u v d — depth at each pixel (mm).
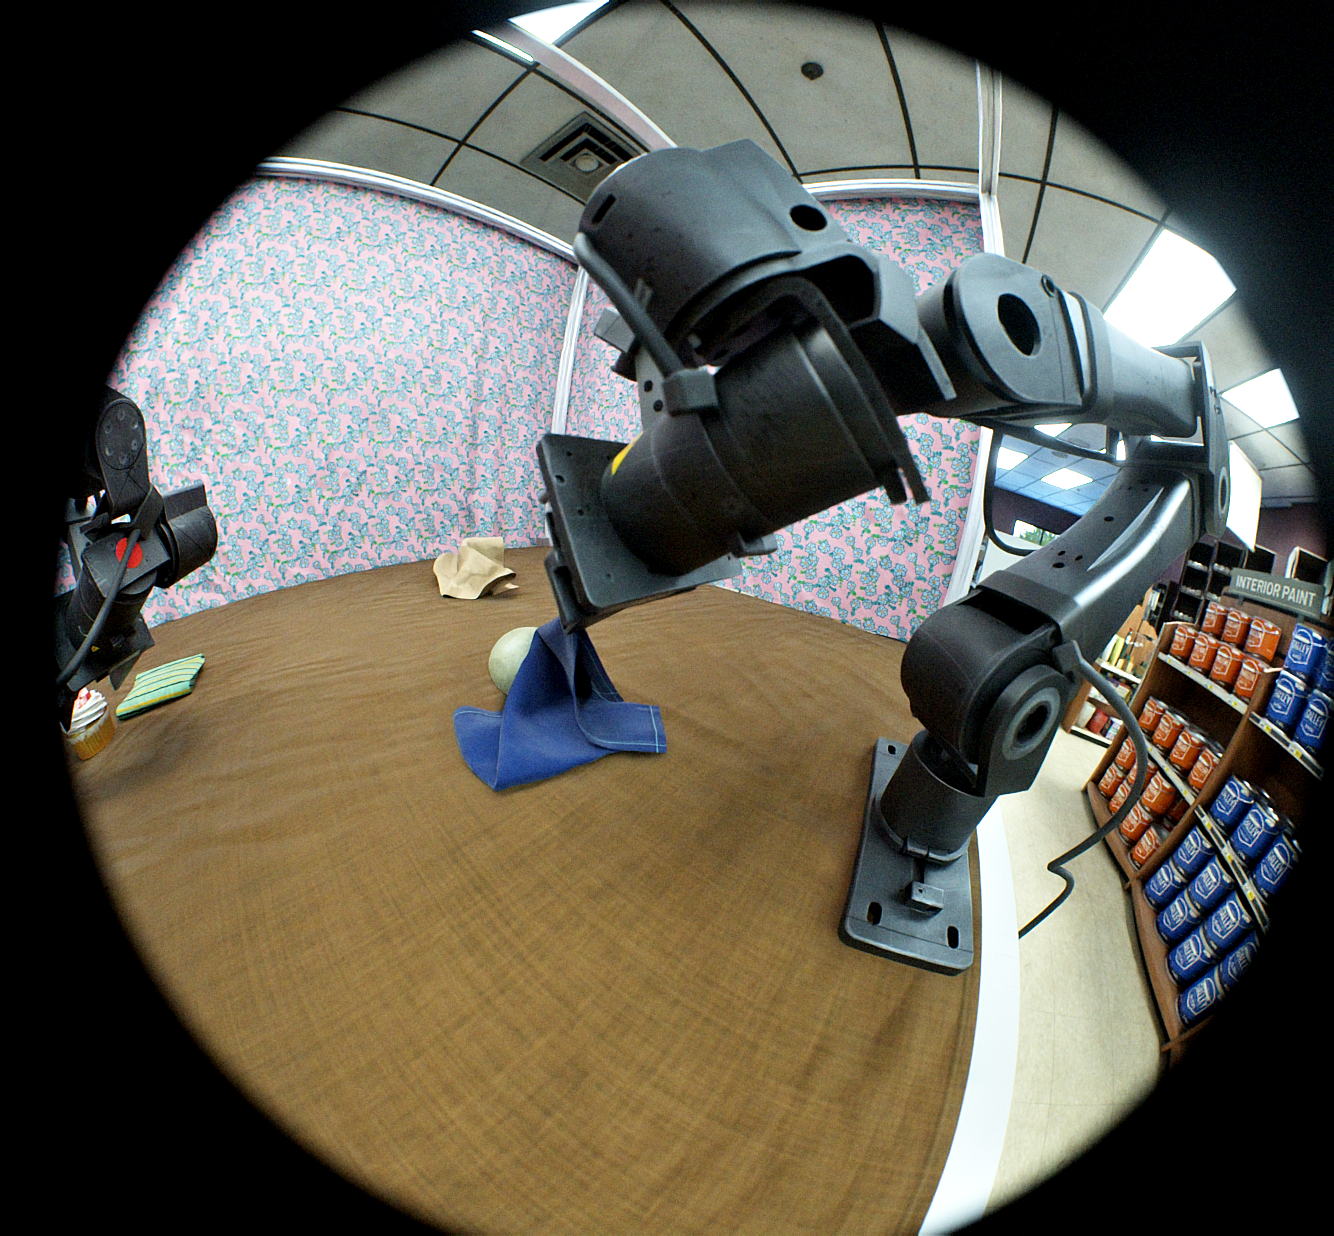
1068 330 55
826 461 84
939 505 481
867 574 578
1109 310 602
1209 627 584
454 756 200
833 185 304
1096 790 1135
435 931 98
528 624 425
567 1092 55
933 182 210
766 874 161
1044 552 133
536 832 165
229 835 73
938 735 163
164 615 183
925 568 523
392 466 557
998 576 144
